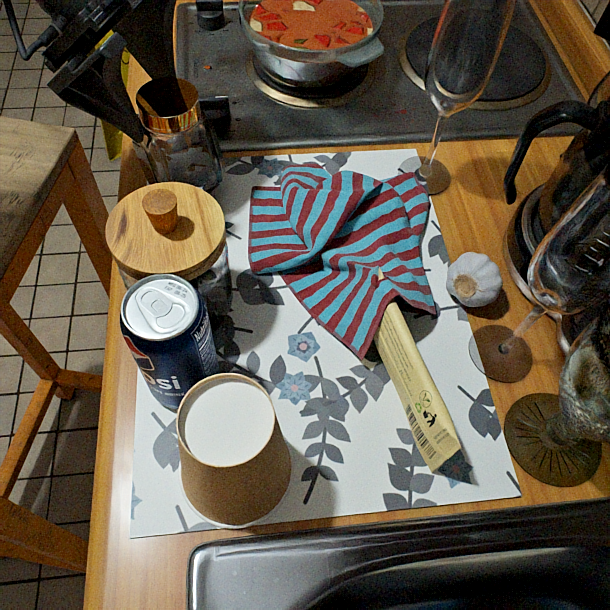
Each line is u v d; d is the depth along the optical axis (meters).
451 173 0.614
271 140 0.622
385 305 0.447
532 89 0.679
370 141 0.630
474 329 0.510
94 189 0.678
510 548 0.410
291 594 0.388
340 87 0.664
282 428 0.451
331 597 0.413
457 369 0.486
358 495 0.426
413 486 0.431
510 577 0.505
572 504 0.428
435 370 0.484
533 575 0.501
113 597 0.385
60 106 1.909
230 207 0.573
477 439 0.453
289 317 0.506
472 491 0.431
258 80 0.672
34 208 0.555
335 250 0.525
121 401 0.460
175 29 0.734
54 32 0.408
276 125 0.639
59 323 1.464
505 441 0.453
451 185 0.605
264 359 0.483
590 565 0.452
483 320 0.516
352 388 0.472
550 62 0.723
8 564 1.160
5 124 0.606
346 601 0.484
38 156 0.583
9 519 0.608
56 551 0.745
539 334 0.510
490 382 0.483
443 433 0.399
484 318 0.517
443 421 0.399
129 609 0.381
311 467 0.435
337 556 0.402
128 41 0.492
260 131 0.632
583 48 0.703
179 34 0.718
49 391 1.224
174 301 0.374
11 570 1.154
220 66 0.691
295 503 0.421
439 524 0.416
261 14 0.658
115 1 0.397
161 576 0.393
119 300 0.512
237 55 0.704
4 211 0.542
